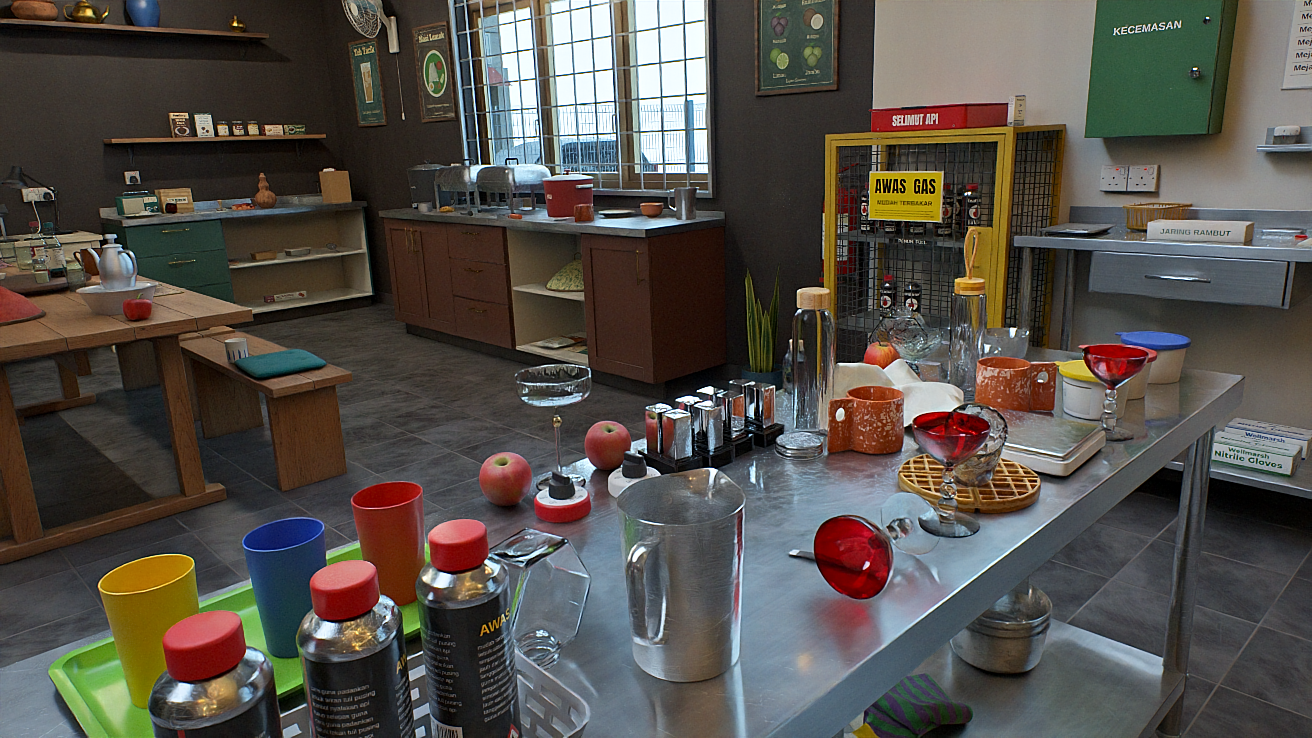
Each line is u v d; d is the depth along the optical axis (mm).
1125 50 2855
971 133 2994
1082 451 1214
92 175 6204
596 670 800
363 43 6712
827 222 3486
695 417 1270
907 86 3576
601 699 759
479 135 5998
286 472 3377
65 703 791
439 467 3567
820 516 1098
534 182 5092
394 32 6307
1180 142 2925
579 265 4849
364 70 6786
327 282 7449
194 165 6635
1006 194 2949
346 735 560
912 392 1432
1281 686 2015
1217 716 1922
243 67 6768
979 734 1590
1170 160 2955
